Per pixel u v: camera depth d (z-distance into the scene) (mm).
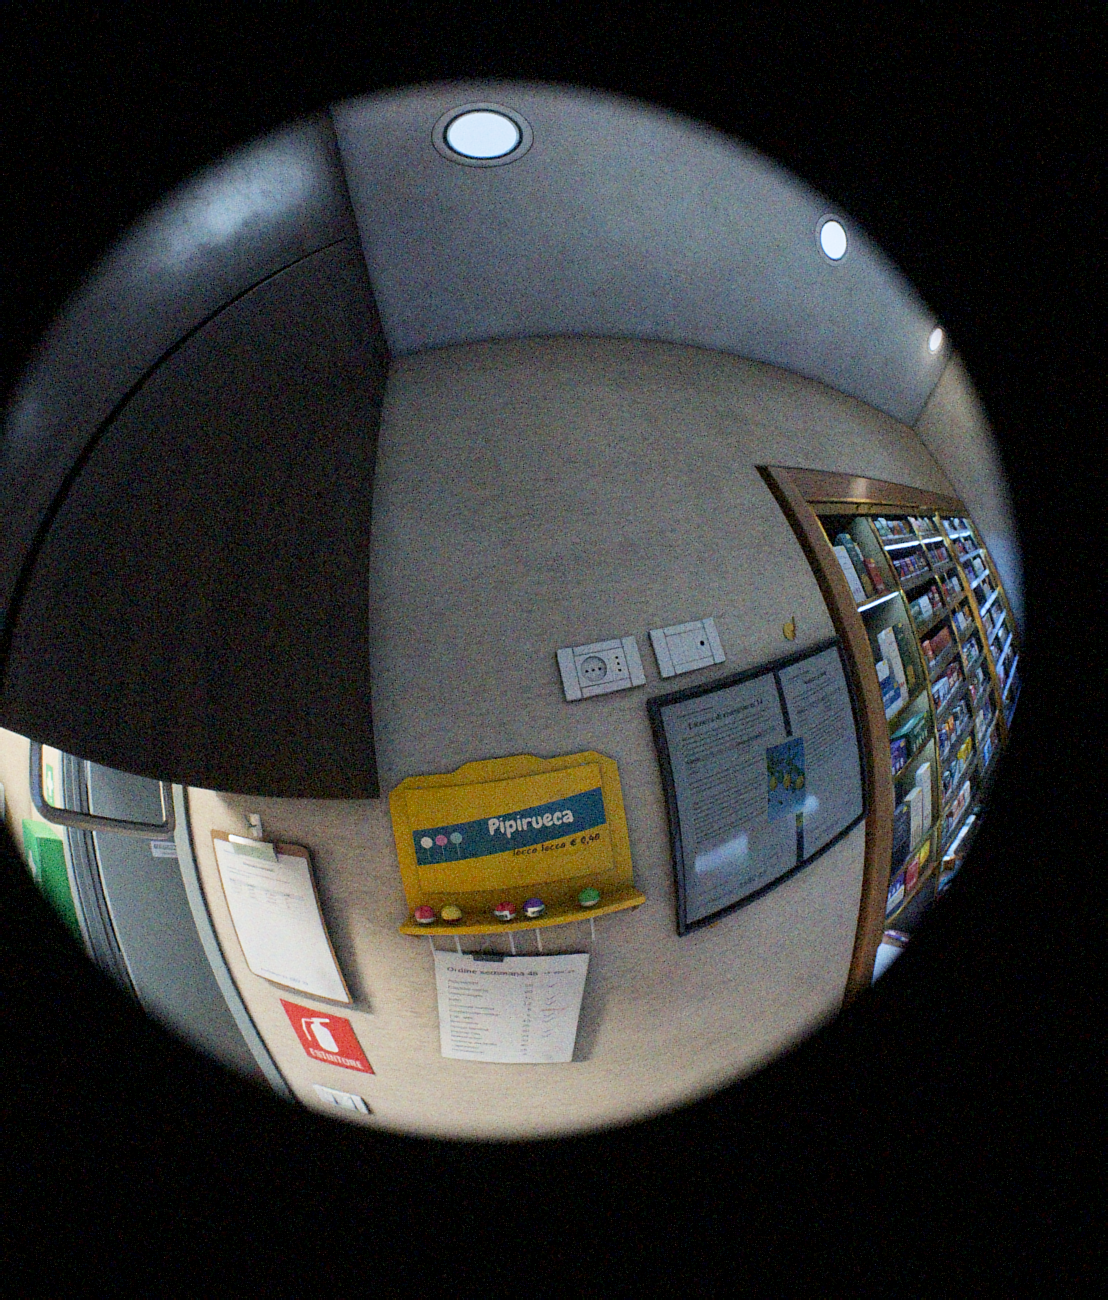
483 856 418
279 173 123
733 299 734
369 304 705
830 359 819
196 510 198
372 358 747
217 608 221
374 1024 269
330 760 357
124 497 121
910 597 685
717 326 870
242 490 262
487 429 763
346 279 503
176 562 176
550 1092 159
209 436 205
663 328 925
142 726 123
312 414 415
